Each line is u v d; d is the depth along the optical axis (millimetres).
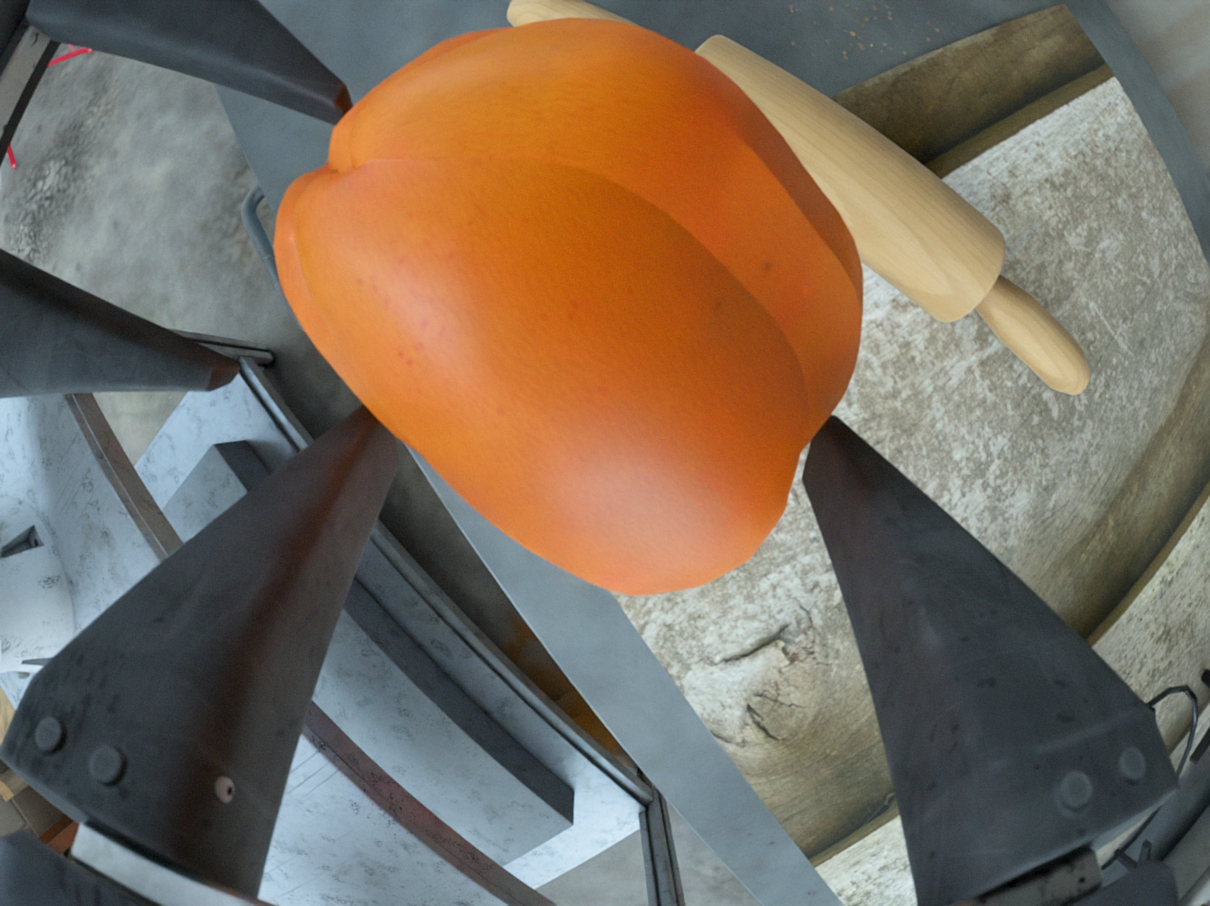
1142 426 246
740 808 256
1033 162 238
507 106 52
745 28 236
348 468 81
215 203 1014
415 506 1050
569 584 248
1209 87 198
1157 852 273
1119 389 245
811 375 75
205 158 1008
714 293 62
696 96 55
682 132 55
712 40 188
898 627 63
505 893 473
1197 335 243
